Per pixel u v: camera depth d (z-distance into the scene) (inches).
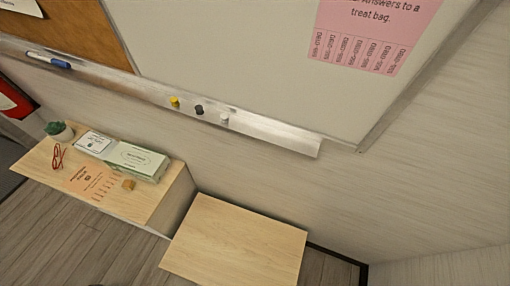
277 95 17.73
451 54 10.98
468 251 28.58
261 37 14.15
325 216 36.64
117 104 30.13
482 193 19.36
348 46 12.67
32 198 58.43
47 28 21.13
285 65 15.21
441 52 11.06
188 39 16.31
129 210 33.59
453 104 13.86
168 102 21.70
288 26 12.99
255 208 46.91
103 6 16.32
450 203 22.09
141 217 33.15
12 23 22.47
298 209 38.41
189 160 37.70
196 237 41.96
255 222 44.32
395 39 11.55
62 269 50.20
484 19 9.52
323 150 22.35
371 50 12.41
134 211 33.57
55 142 39.19
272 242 42.45
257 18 13.25
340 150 21.40
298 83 16.05
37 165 36.54
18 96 37.37
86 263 51.18
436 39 10.96
